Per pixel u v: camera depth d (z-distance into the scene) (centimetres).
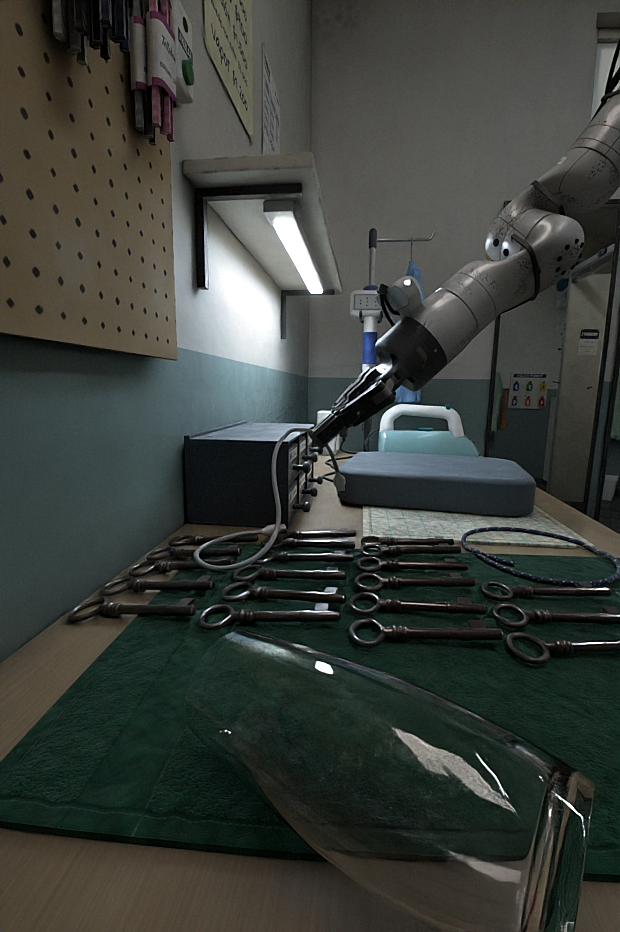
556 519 63.4
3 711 24.2
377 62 158.8
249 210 65.5
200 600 36.9
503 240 47.7
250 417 92.3
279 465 56.1
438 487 64.4
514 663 28.8
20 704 24.8
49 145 29.4
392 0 154.4
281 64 109.3
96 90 34.0
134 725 23.0
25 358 30.5
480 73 155.5
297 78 132.7
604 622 32.5
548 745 21.9
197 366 62.2
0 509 28.8
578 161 43.8
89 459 38.2
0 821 17.5
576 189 44.9
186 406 58.9
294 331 144.3
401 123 161.7
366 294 123.2
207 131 62.2
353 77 160.7
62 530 35.0
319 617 32.5
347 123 163.9
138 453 46.7
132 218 40.4
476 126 158.9
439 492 64.5
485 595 37.7
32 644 30.7
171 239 48.6
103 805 18.4
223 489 57.6
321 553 48.1
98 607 34.9
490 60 154.3
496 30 152.3
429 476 64.8
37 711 24.3
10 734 22.6
